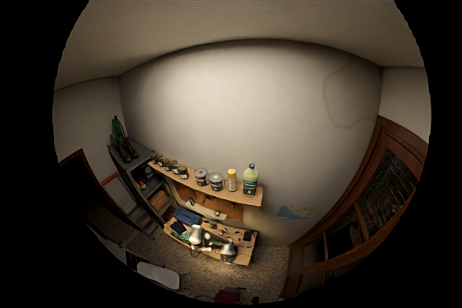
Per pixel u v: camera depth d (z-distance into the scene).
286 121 0.649
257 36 0.534
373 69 0.388
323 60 0.505
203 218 1.238
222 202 0.975
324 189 0.689
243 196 0.711
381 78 0.371
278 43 0.549
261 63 0.603
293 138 0.662
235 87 0.675
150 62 0.804
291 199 0.788
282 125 0.661
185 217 1.068
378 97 0.416
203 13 0.297
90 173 0.423
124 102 1.112
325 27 0.294
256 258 0.935
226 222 1.163
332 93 0.536
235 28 0.445
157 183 1.081
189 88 0.755
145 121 1.010
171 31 0.389
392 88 0.268
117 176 0.954
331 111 0.561
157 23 0.282
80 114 0.403
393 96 0.266
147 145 1.123
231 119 0.732
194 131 0.835
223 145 0.798
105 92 0.840
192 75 0.725
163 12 0.227
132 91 0.984
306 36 0.432
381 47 0.179
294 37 0.478
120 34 0.221
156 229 1.154
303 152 0.666
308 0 0.180
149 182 1.049
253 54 0.600
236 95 0.685
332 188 0.668
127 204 0.875
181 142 0.908
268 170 0.762
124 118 1.214
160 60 0.768
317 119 0.596
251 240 0.927
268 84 0.624
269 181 0.786
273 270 0.597
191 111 0.797
